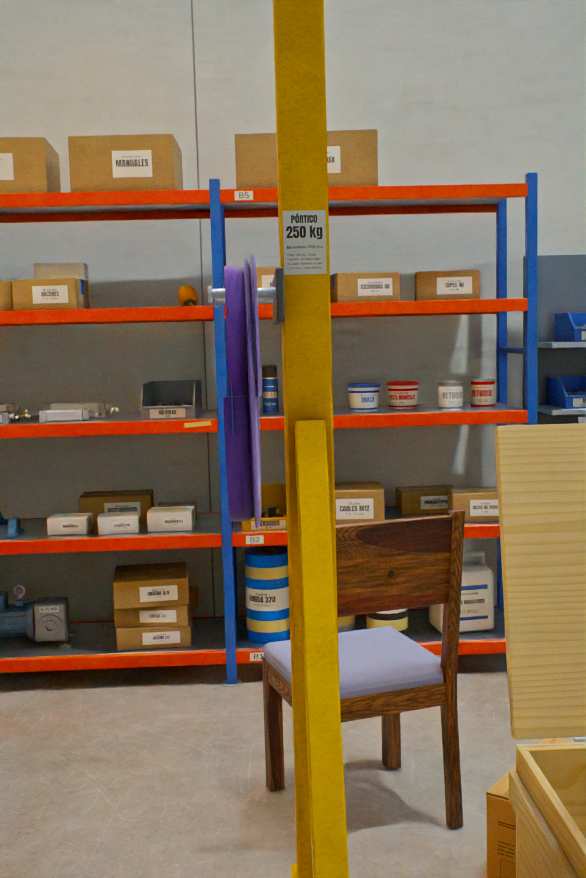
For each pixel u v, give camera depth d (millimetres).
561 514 2138
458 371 4372
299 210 1556
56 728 3466
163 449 4355
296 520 1612
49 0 4122
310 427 1568
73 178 3664
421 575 2576
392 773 3043
